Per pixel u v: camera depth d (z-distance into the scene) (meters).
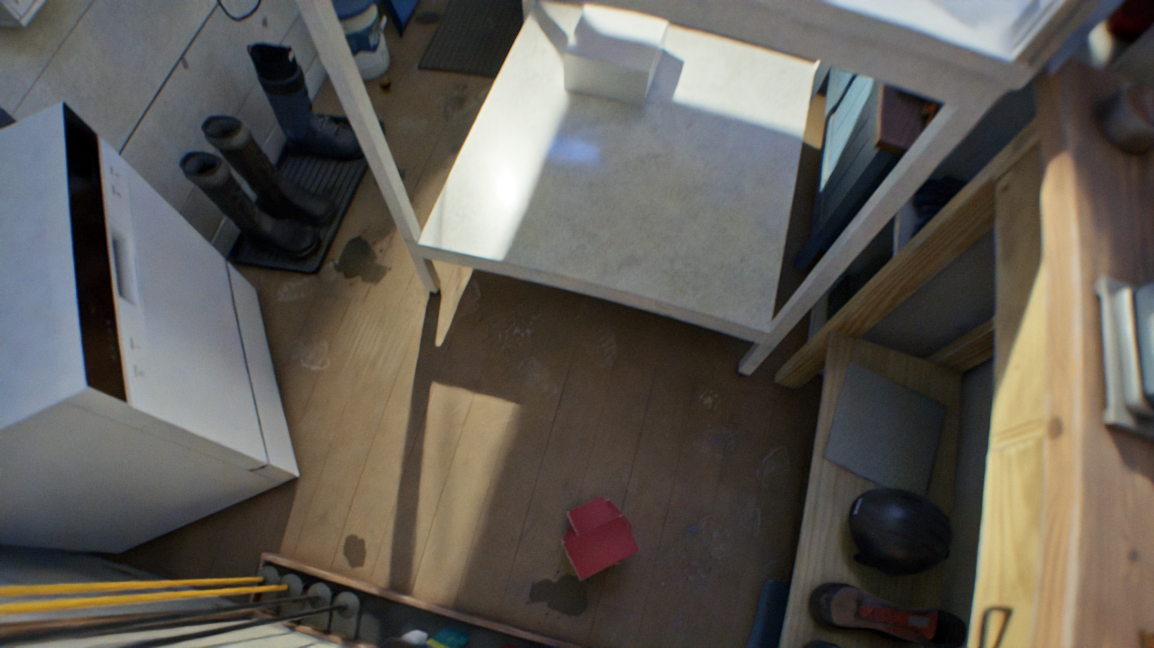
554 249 1.070
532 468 1.226
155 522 1.093
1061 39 0.374
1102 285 0.365
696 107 1.150
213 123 1.056
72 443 0.687
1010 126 0.746
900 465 0.917
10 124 0.746
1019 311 0.470
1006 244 0.504
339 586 1.139
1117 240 0.384
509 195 1.095
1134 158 0.403
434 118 1.415
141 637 0.733
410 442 1.236
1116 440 0.351
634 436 1.242
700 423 1.249
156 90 0.958
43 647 0.573
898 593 0.881
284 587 1.028
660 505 1.214
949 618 0.741
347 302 1.302
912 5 0.416
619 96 1.135
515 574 1.185
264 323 1.292
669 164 1.116
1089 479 0.345
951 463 0.924
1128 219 0.389
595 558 1.036
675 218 1.088
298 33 1.280
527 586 1.181
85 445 0.707
